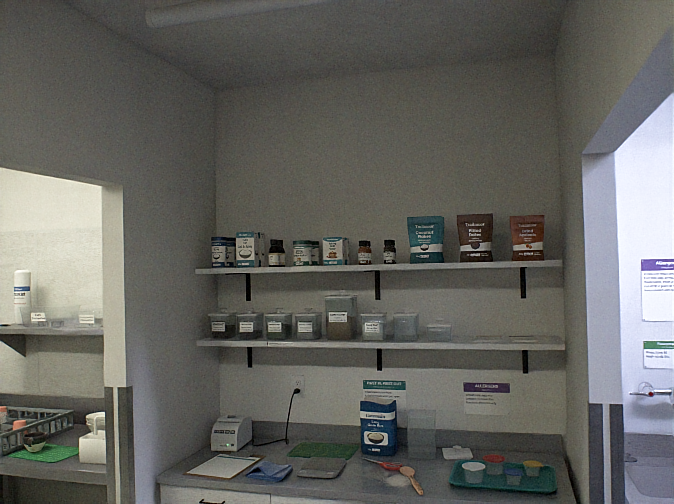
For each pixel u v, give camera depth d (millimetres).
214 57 2674
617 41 1270
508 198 2758
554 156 2708
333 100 2986
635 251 2612
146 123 2545
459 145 2820
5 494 3372
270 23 2315
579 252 2067
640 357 2600
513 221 2524
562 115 2488
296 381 3006
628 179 2624
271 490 2354
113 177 2318
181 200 2808
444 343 2548
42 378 3415
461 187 2815
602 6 1433
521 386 2730
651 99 1280
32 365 3435
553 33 2475
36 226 3446
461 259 2574
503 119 2769
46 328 3085
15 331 3110
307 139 3019
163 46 2522
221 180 3140
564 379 2682
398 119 2899
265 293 3065
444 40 2535
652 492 2451
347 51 2643
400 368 2877
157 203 2612
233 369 3105
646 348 2591
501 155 2769
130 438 2368
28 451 2812
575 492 2372
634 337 2608
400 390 2872
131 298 2409
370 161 2932
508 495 2193
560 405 2684
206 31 2375
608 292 1900
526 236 2494
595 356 1907
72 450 2822
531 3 2180
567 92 2269
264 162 3078
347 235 2956
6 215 3505
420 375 2852
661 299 2578
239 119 3118
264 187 3076
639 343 2602
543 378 2705
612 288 1897
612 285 1897
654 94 1241
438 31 2435
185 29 2348
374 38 2497
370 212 2928
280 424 3012
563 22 2308
